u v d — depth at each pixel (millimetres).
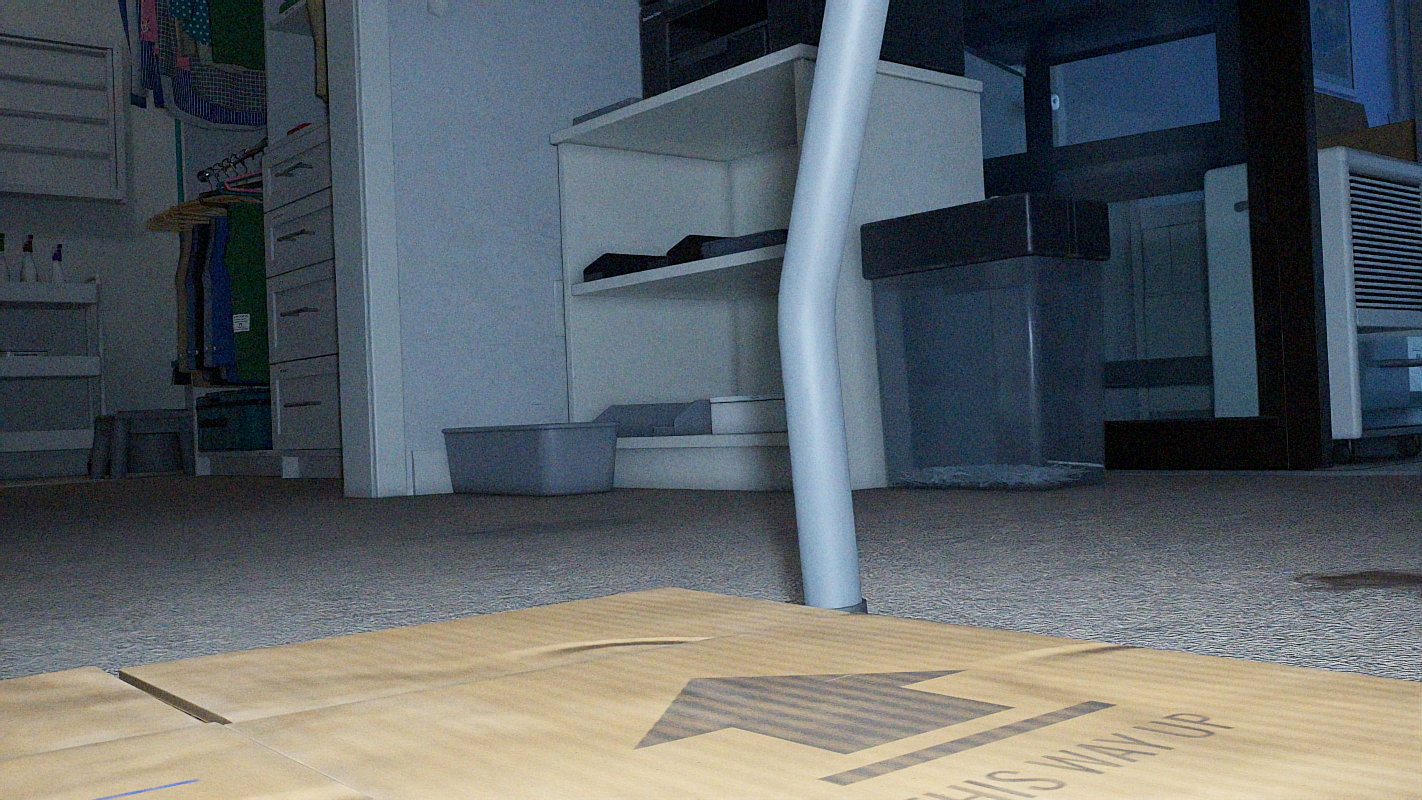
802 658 370
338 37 2390
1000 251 1747
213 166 4284
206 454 4312
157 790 258
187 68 4038
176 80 4098
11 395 5129
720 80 2031
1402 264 2152
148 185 5493
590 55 2666
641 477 2270
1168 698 300
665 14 2165
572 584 942
